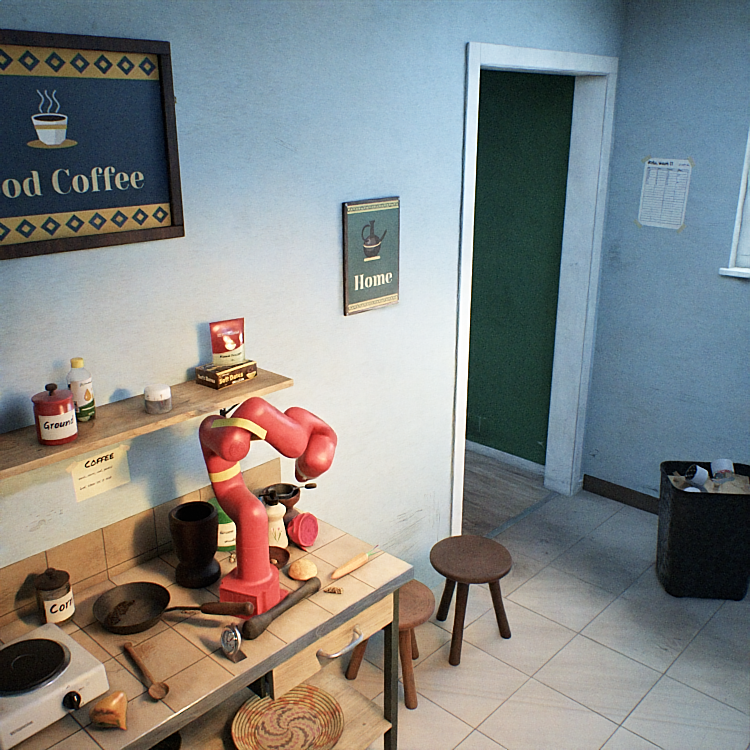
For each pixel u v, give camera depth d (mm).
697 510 2997
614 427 3868
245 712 2248
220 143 2001
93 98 1726
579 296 3688
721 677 2708
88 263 1809
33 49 1612
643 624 2991
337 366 2507
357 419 2638
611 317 3740
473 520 3766
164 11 1811
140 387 1985
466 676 2717
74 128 1710
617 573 3325
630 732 2467
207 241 2037
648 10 3291
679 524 3039
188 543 1944
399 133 2482
